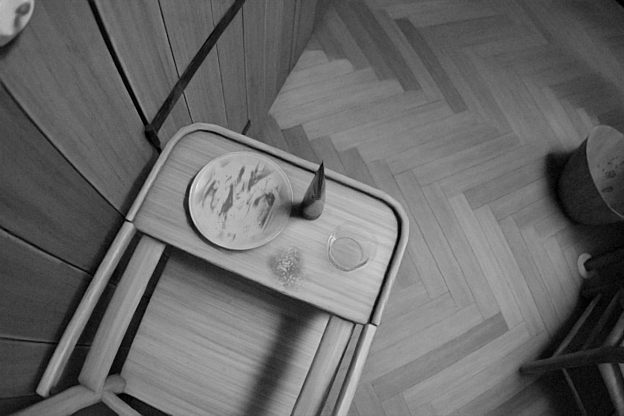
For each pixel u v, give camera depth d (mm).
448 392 1279
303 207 610
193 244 617
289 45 1379
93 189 564
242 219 629
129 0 445
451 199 1499
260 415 704
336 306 610
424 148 1554
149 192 634
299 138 1511
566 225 1524
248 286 776
